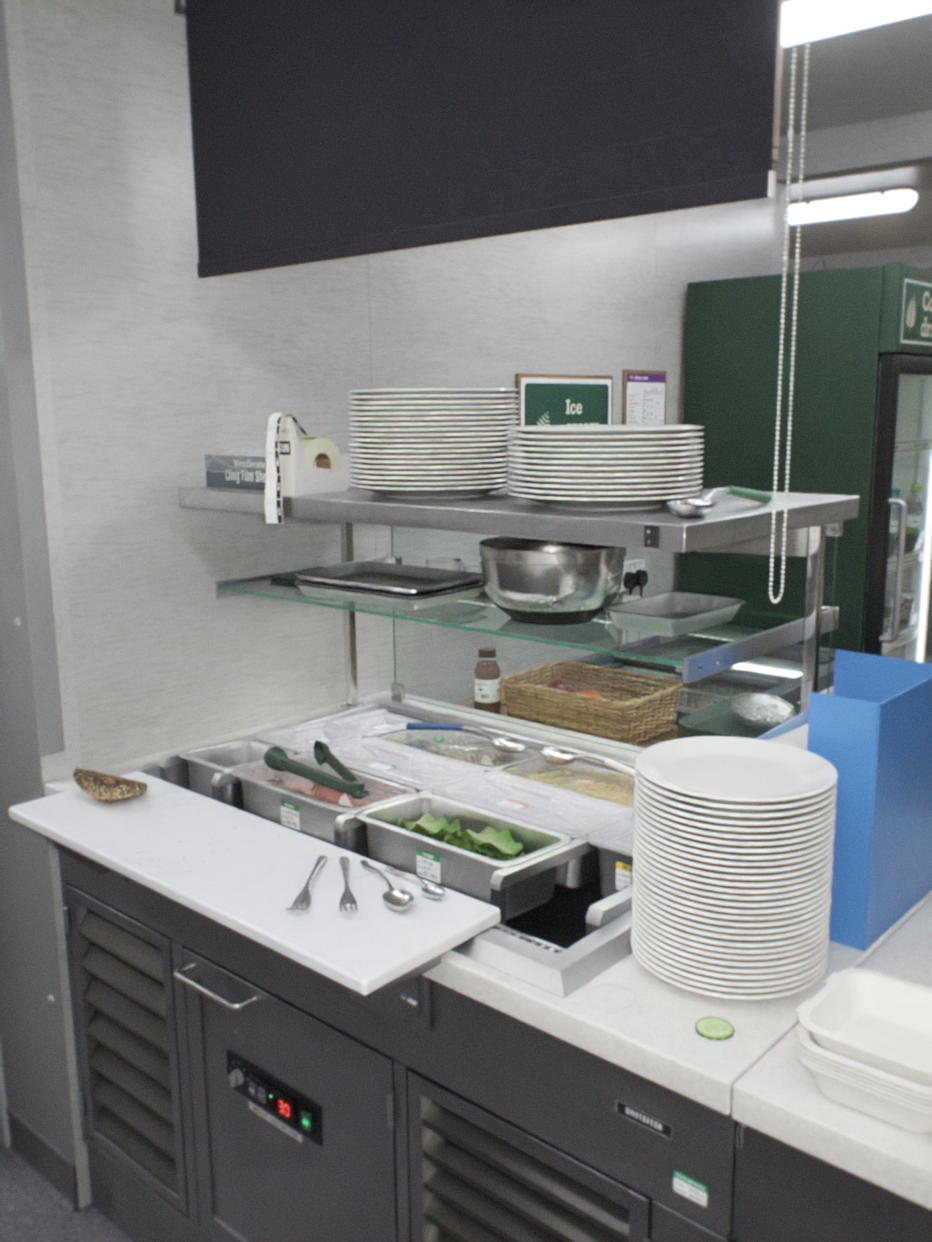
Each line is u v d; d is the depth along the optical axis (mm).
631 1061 1199
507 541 1849
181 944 1827
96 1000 2068
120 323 2047
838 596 3253
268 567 2374
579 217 1470
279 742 2166
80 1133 2192
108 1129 2119
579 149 1460
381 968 1277
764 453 3341
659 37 1359
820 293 3154
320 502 1820
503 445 1783
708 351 3415
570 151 1470
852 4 2375
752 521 1501
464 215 1606
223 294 2207
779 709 2122
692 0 1323
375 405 1750
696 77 1335
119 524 2095
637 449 1493
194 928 1789
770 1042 1189
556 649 3198
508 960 1347
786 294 3221
